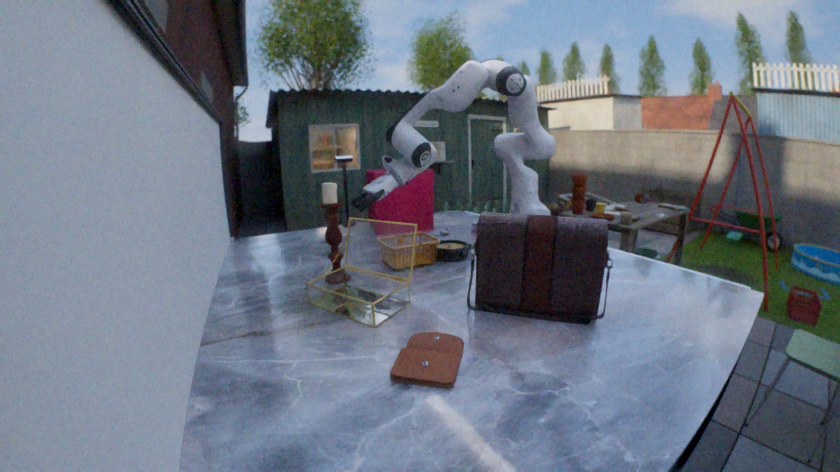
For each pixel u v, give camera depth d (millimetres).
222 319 670
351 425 389
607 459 294
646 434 315
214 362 505
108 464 140
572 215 2008
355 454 339
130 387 231
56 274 151
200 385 436
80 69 178
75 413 128
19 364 87
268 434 358
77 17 150
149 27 314
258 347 569
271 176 7739
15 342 89
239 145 6943
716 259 3202
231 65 5181
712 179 4333
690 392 364
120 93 280
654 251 2364
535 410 402
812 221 2721
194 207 718
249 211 7628
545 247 641
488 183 6983
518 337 598
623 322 605
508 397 435
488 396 442
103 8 193
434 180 6327
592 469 285
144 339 302
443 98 1017
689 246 3859
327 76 10728
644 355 483
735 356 408
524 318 670
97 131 230
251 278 936
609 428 342
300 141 5011
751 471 687
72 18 142
